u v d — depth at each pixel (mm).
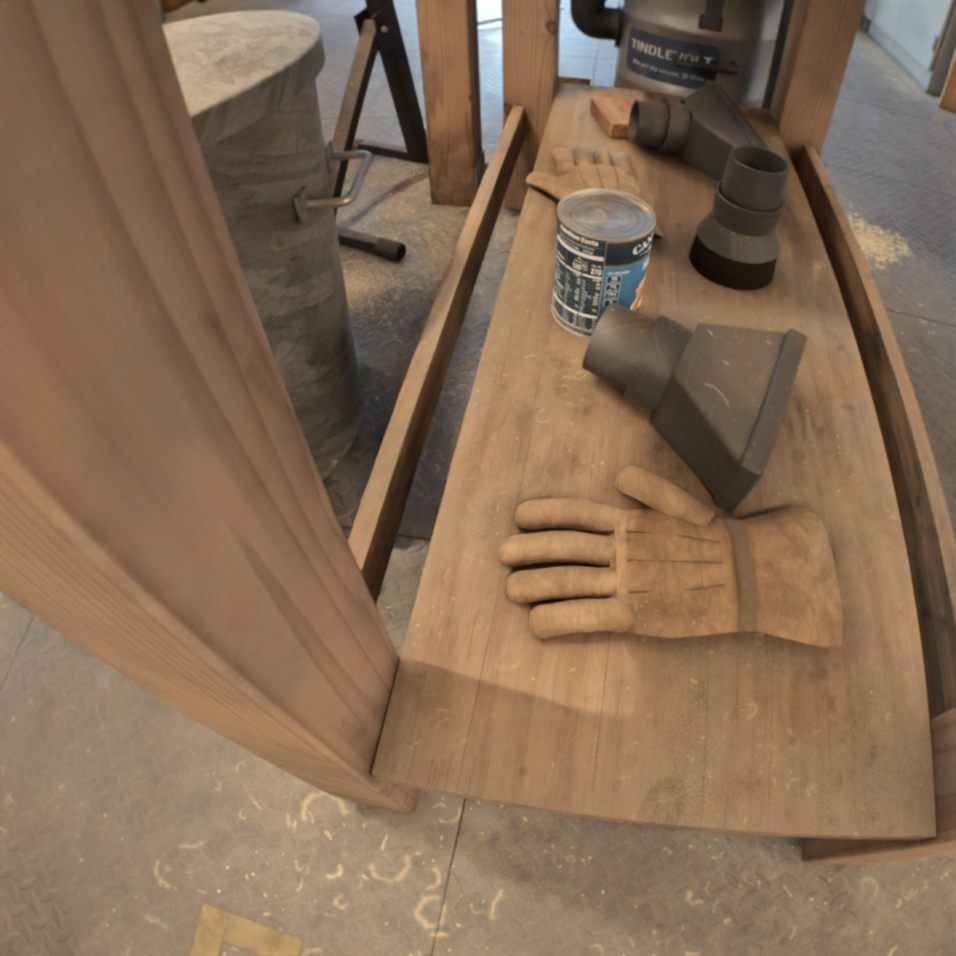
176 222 126
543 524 448
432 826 567
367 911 519
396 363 927
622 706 386
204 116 376
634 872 533
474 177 1122
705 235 611
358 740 336
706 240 610
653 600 402
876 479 480
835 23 714
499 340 581
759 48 933
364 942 502
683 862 535
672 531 431
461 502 479
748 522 444
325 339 665
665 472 490
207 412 155
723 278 619
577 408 530
